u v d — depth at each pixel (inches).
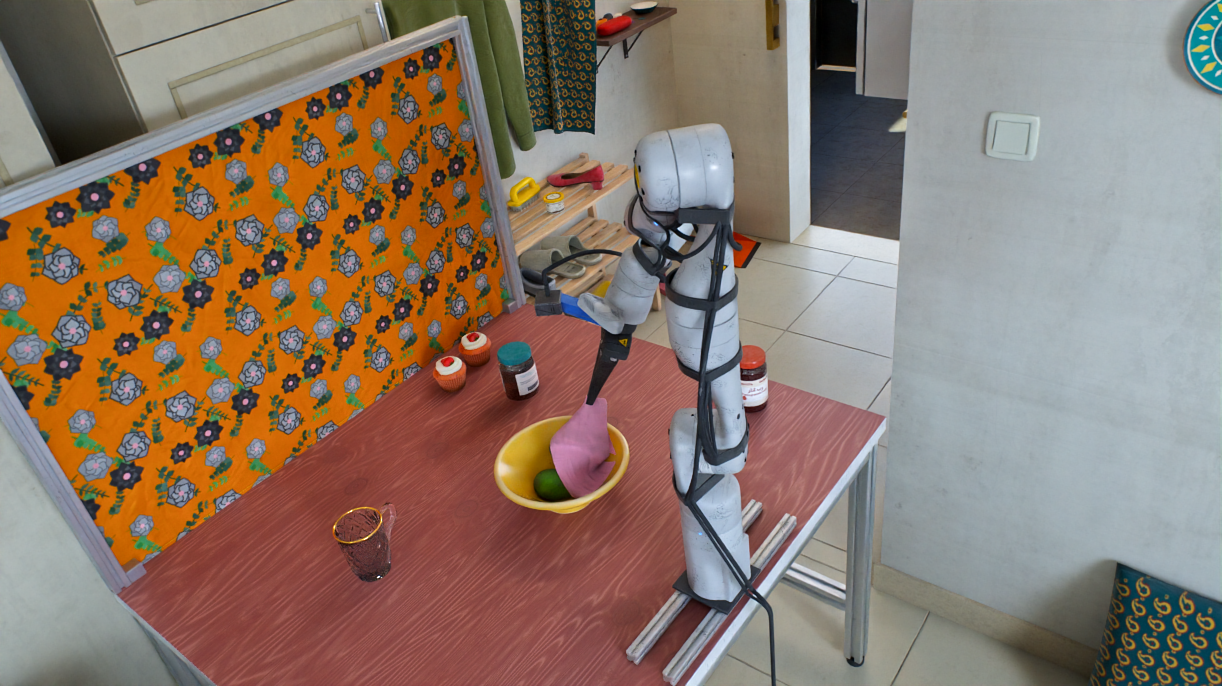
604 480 62.55
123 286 58.69
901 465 80.23
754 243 154.81
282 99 63.01
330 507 67.48
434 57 74.10
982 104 59.75
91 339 57.93
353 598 59.49
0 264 52.69
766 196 151.37
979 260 65.59
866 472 69.41
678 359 45.99
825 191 168.61
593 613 55.86
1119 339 62.25
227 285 64.55
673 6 143.48
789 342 128.43
